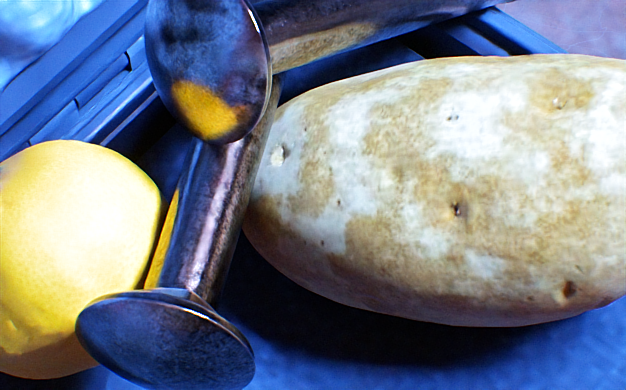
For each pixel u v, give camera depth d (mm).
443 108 430
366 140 434
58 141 441
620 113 418
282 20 435
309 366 463
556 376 461
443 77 438
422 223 425
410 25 468
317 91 456
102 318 406
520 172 417
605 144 415
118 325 404
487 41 503
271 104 449
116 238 423
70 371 435
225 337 402
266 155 450
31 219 419
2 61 462
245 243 482
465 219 421
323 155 438
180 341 402
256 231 451
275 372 462
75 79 482
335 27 446
